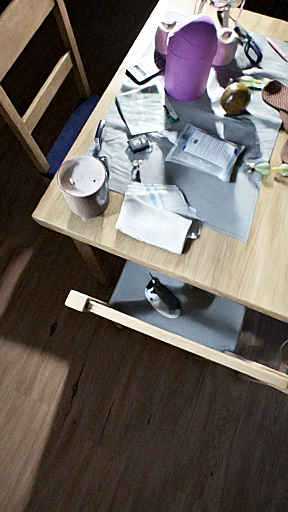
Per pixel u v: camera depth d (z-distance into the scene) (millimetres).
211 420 1210
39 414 1217
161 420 1210
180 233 640
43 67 1830
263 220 671
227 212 677
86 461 1164
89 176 591
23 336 1317
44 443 1183
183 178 705
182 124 756
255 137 743
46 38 1912
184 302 888
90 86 1778
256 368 441
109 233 661
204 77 724
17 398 1236
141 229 640
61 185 581
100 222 670
